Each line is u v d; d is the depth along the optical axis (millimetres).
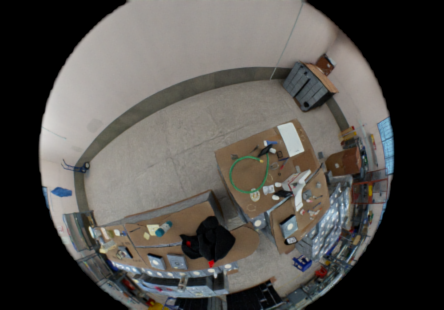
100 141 1512
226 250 448
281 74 2100
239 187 677
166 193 1572
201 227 580
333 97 1747
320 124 1955
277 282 909
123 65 679
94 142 1371
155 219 611
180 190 1591
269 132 777
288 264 1099
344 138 1842
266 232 813
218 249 441
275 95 2097
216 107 1960
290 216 592
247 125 1867
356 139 1264
